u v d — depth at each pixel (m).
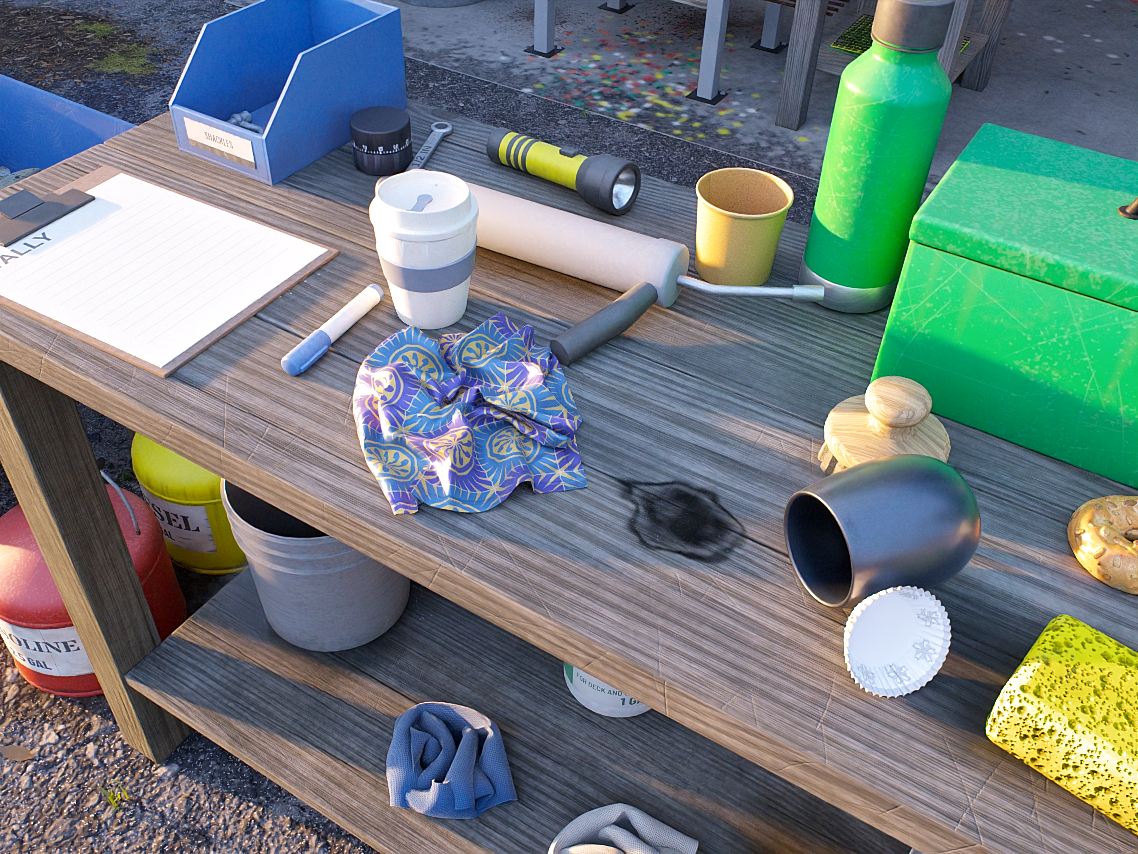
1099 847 0.602
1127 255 0.756
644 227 1.090
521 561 0.748
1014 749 0.634
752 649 0.698
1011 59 3.578
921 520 0.673
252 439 0.834
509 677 1.411
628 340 0.945
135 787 1.514
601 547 0.760
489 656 1.436
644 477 0.815
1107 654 0.641
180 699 1.371
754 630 0.709
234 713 1.358
